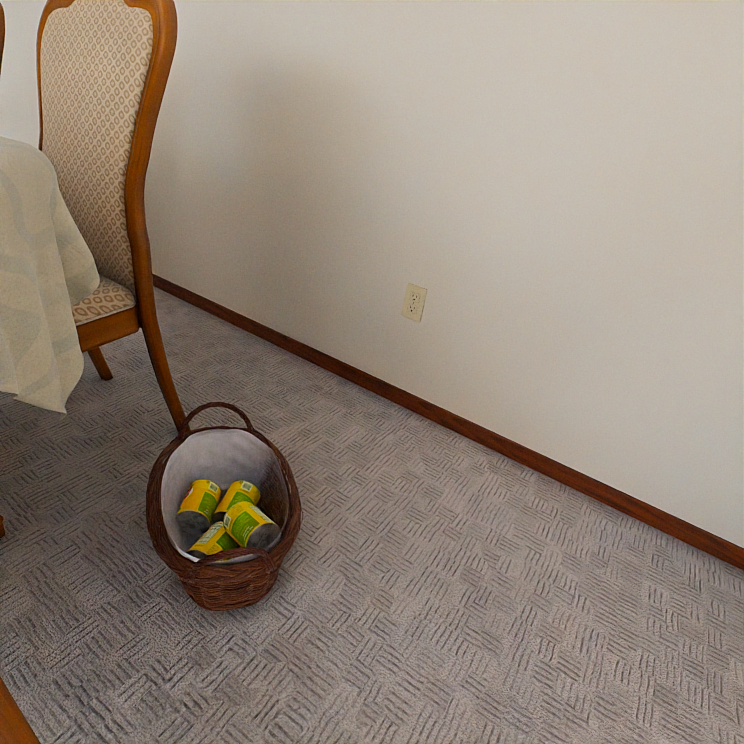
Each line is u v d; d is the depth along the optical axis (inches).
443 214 49.96
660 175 37.81
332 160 55.17
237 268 71.53
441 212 50.00
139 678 29.31
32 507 39.51
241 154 62.75
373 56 47.70
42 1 75.19
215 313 77.96
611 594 40.51
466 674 32.73
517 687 32.35
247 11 53.99
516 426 54.37
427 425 59.61
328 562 39.55
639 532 47.87
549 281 46.28
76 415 51.04
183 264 78.88
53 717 26.59
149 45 31.74
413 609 36.78
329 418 57.84
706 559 45.68
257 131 59.80
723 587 42.75
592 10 36.15
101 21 33.65
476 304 51.66
